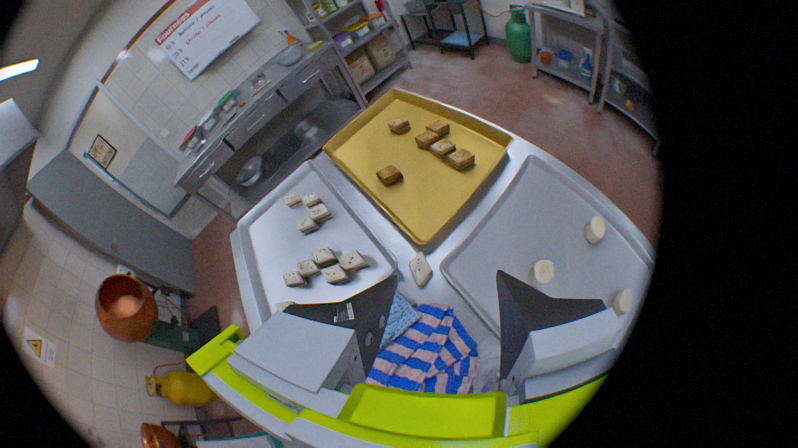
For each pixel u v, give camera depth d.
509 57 1.437
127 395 0.600
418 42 2.230
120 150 2.574
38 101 0.762
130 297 1.146
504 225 0.275
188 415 0.849
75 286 0.841
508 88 1.293
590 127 0.662
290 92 1.521
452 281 0.270
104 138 2.334
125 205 1.845
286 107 2.286
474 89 1.510
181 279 1.917
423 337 0.220
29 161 0.516
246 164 2.241
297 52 1.490
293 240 0.517
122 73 1.331
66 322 0.573
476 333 0.213
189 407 0.928
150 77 1.504
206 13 1.421
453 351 0.191
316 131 2.062
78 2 0.518
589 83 0.620
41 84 0.687
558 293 0.157
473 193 0.312
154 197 3.248
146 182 3.052
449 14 1.884
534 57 1.005
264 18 1.683
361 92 2.086
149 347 1.125
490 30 1.560
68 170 1.202
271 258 0.520
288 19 1.774
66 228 1.022
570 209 0.199
